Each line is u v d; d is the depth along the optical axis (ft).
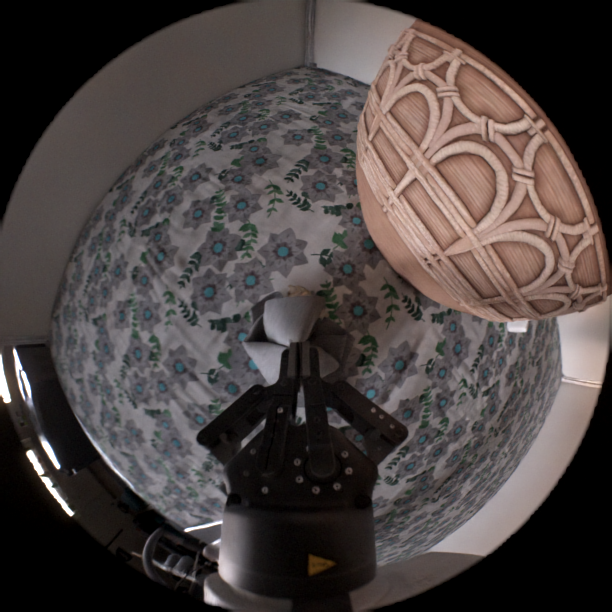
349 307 0.844
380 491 0.785
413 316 0.844
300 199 0.870
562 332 0.780
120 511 2.273
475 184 0.207
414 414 0.817
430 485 0.780
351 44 0.513
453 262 0.389
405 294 0.849
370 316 0.842
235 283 0.847
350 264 0.854
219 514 0.761
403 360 0.832
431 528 0.726
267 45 0.549
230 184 0.875
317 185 0.876
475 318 0.845
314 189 0.874
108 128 0.439
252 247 0.856
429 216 0.365
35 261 0.437
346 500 0.199
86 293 0.840
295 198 0.871
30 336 0.511
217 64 0.568
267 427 0.316
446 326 0.842
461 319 0.844
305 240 0.859
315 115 0.913
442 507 0.753
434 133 0.207
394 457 0.802
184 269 0.850
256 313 0.819
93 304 0.836
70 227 0.708
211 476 0.787
